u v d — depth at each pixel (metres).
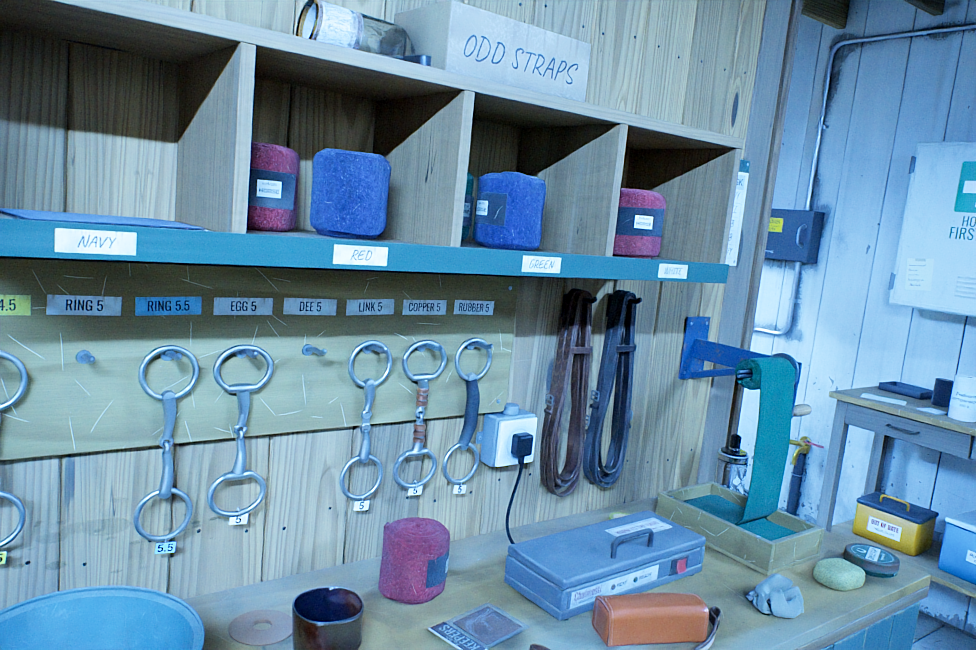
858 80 3.265
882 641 1.344
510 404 1.367
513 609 1.146
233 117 0.796
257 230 0.950
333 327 1.132
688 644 1.097
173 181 0.982
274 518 1.151
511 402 1.393
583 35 1.343
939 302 2.804
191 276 0.997
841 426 2.903
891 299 2.944
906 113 3.106
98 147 0.924
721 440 1.804
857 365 3.276
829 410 3.380
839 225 3.337
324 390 1.141
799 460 3.448
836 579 1.309
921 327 3.064
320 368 1.131
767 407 1.415
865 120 3.242
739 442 1.673
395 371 1.210
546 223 1.245
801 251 3.386
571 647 1.059
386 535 1.124
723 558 1.401
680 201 1.372
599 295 1.480
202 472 1.073
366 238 0.982
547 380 1.438
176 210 0.981
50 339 0.913
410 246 0.926
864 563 1.392
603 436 1.557
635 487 1.648
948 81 2.977
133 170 0.952
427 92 0.994
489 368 1.323
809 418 3.457
